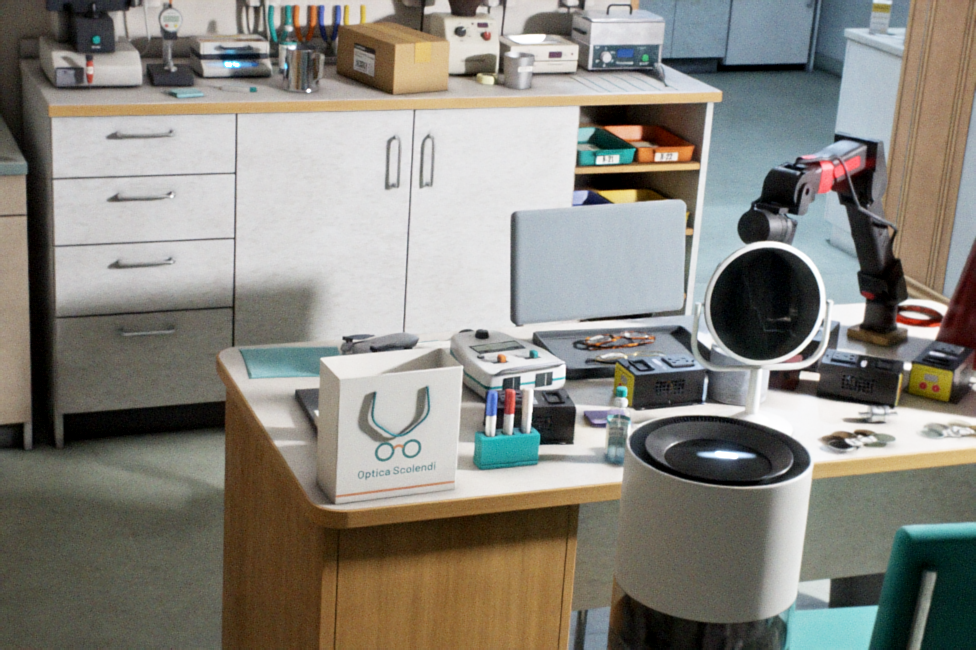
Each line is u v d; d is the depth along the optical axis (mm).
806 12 9721
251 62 4625
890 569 2411
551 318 3825
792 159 7910
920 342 3432
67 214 4310
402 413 2594
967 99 5776
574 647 3629
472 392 3051
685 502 2225
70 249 4341
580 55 4980
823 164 3044
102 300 4411
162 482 4365
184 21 4797
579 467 2778
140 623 3713
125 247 4386
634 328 3354
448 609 2744
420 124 4547
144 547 4035
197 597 3830
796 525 2274
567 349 3262
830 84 9564
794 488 2243
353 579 2667
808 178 3002
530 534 2750
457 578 2731
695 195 4933
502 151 4651
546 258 3791
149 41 4716
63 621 3705
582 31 4937
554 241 3791
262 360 3128
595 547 3092
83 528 4109
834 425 3005
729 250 6521
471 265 4730
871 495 3265
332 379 2562
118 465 4445
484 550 2731
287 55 4470
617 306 3886
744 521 2222
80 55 4374
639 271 3892
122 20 4740
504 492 2674
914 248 6097
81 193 4304
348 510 2587
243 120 4382
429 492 2658
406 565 2691
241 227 4472
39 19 4666
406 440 2612
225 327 4547
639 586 2302
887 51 6221
